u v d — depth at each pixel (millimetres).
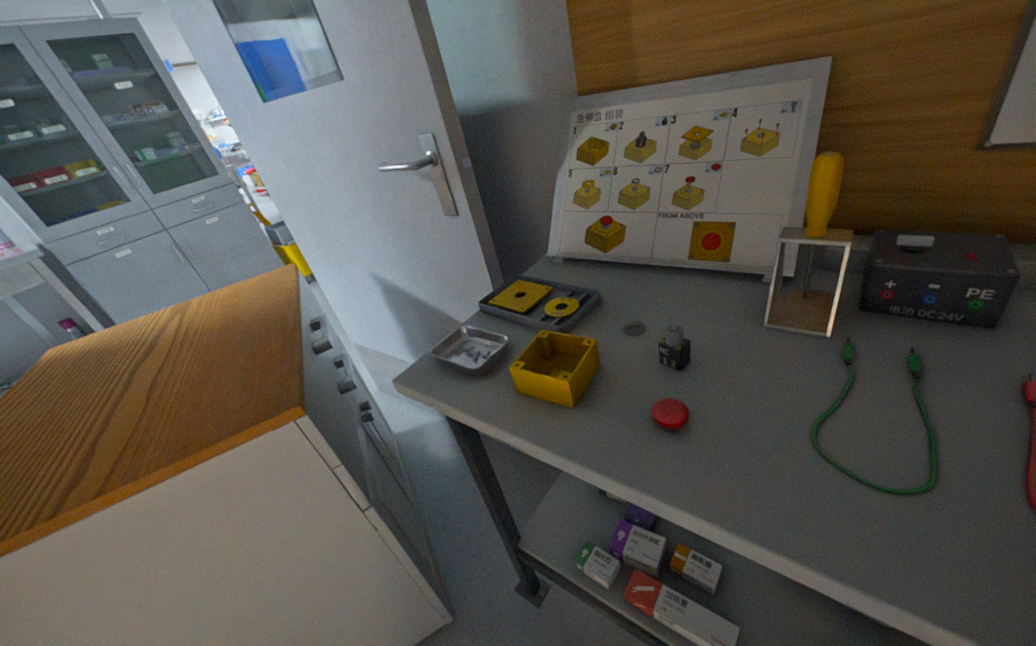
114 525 575
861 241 707
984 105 560
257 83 1095
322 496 716
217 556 668
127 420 696
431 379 627
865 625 696
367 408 1129
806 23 617
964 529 326
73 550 563
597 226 829
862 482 369
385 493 941
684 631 719
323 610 824
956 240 525
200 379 762
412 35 742
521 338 670
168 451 604
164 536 614
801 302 593
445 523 1276
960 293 486
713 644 689
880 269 519
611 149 808
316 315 1159
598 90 849
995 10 513
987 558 307
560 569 869
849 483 373
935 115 592
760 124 665
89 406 763
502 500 852
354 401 1100
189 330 966
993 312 478
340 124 990
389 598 902
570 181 860
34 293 2451
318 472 694
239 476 632
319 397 769
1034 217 591
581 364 520
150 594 640
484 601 1067
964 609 286
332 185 1157
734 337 568
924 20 550
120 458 613
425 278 1158
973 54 542
